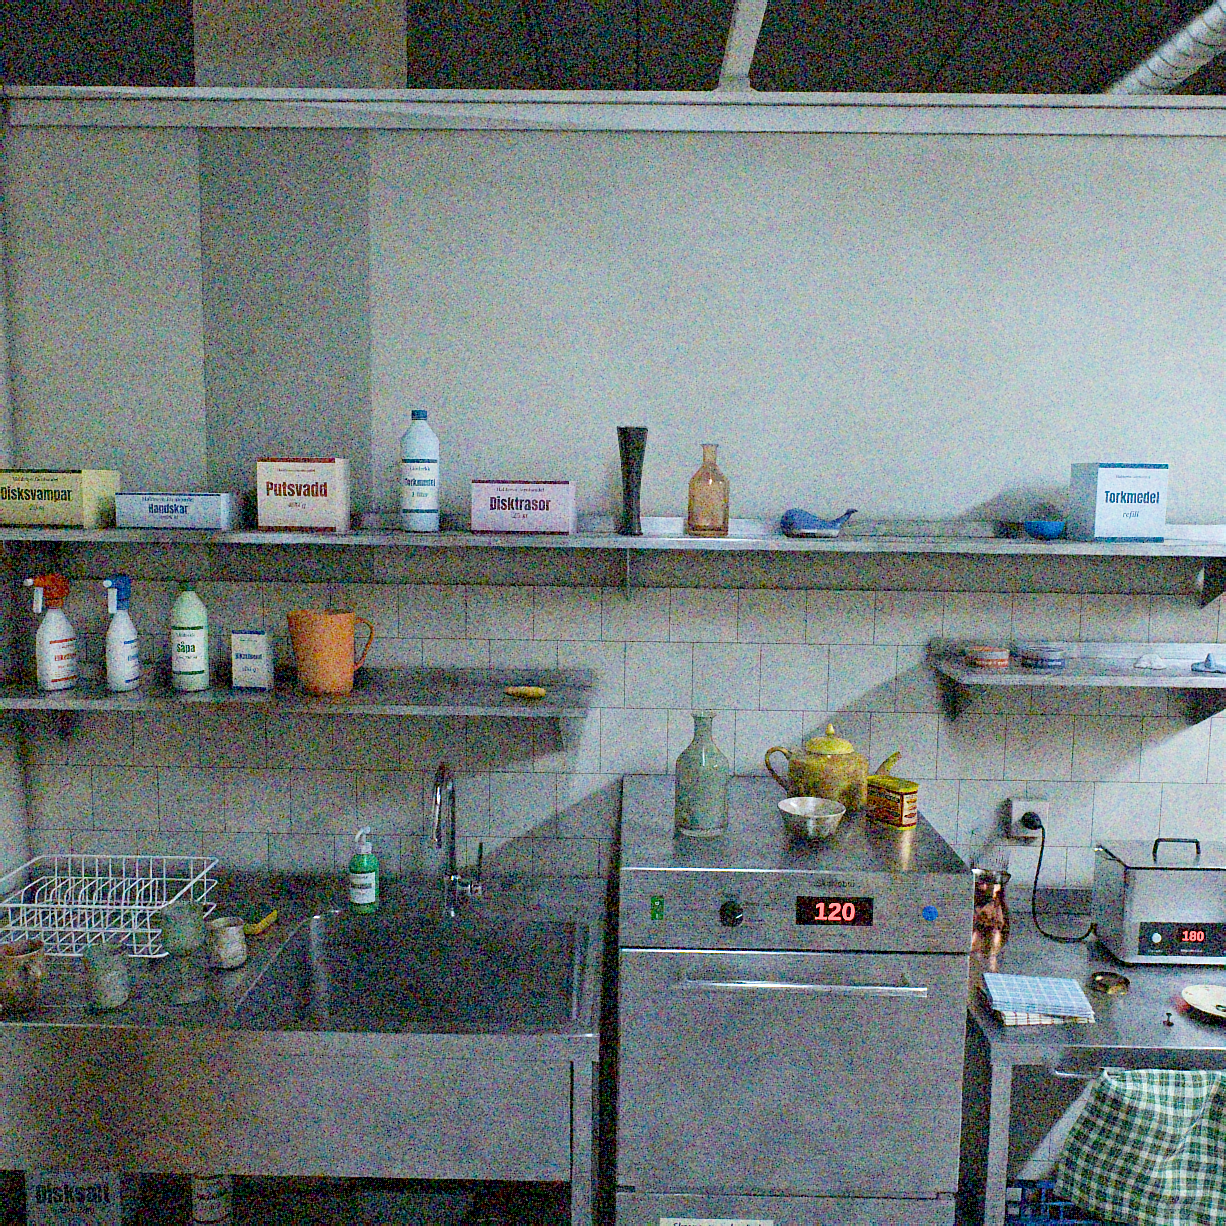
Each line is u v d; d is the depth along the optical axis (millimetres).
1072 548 2198
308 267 2414
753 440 2442
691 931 1908
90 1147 1976
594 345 2425
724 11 3934
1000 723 2492
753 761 2510
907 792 2114
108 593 2311
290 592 2484
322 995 2464
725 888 1899
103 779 2537
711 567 2474
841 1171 1951
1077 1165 1893
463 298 2418
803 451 2443
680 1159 1953
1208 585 2427
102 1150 1976
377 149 2387
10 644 2469
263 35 2363
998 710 2489
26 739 2529
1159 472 2261
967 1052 2577
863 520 2435
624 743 2510
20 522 2288
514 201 2394
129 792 2539
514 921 2453
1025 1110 2591
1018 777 2505
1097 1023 2001
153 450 2464
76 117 2375
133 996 2071
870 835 2091
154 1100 1964
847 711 2494
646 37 4169
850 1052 1927
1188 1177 1869
